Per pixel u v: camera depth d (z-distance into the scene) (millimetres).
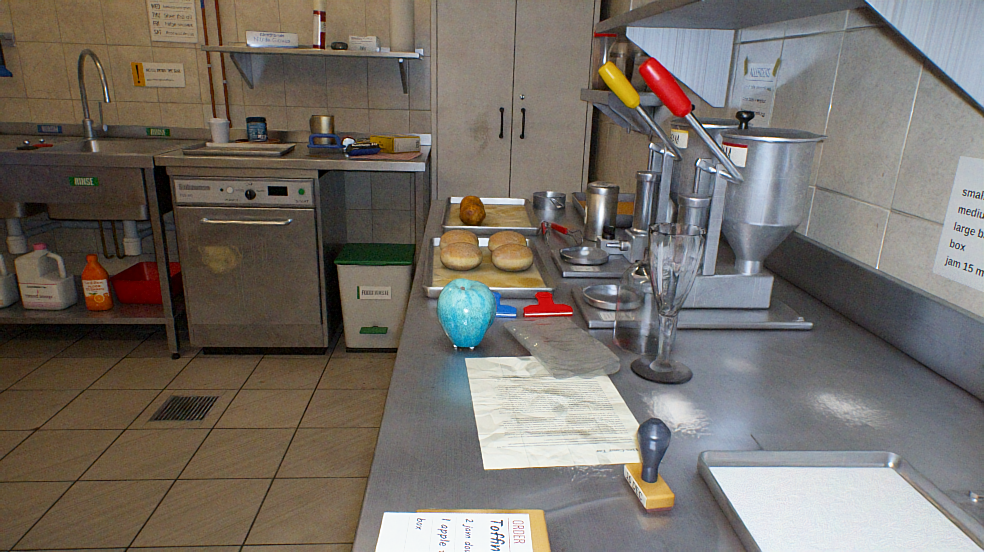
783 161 872
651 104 1949
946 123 820
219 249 2667
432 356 805
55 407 2413
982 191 760
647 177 1153
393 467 576
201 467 2071
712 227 925
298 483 2003
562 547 484
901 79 903
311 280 2727
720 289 957
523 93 2718
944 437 655
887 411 703
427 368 772
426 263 1132
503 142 2776
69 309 2829
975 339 740
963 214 787
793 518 519
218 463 2094
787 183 882
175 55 3029
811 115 1128
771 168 877
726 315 942
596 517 518
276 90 3097
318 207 2656
